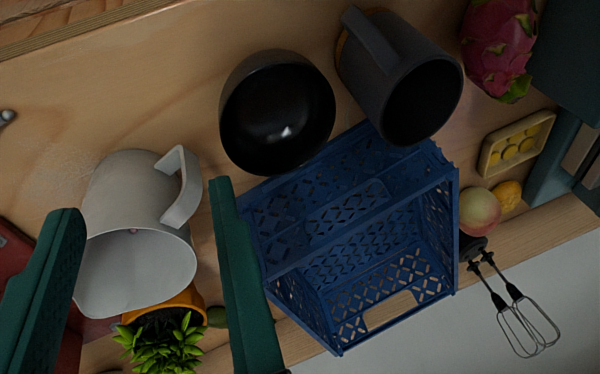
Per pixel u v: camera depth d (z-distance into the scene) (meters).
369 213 0.355
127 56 0.295
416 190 0.348
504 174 0.637
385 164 0.385
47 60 0.278
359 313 0.626
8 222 0.359
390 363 0.664
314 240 0.559
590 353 0.614
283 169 0.365
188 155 0.315
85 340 0.523
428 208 0.523
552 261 0.727
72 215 0.145
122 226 0.270
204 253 0.502
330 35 0.343
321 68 0.365
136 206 0.290
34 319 0.106
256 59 0.286
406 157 0.375
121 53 0.292
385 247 0.653
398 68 0.268
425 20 0.368
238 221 0.138
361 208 0.558
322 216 0.537
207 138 0.375
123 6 0.298
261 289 0.114
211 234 0.480
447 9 0.368
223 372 0.681
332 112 0.334
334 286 0.673
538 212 0.768
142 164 0.336
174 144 0.367
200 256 0.504
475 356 0.645
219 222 0.139
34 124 0.307
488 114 0.507
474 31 0.343
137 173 0.323
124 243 0.379
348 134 0.429
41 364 0.104
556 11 0.389
